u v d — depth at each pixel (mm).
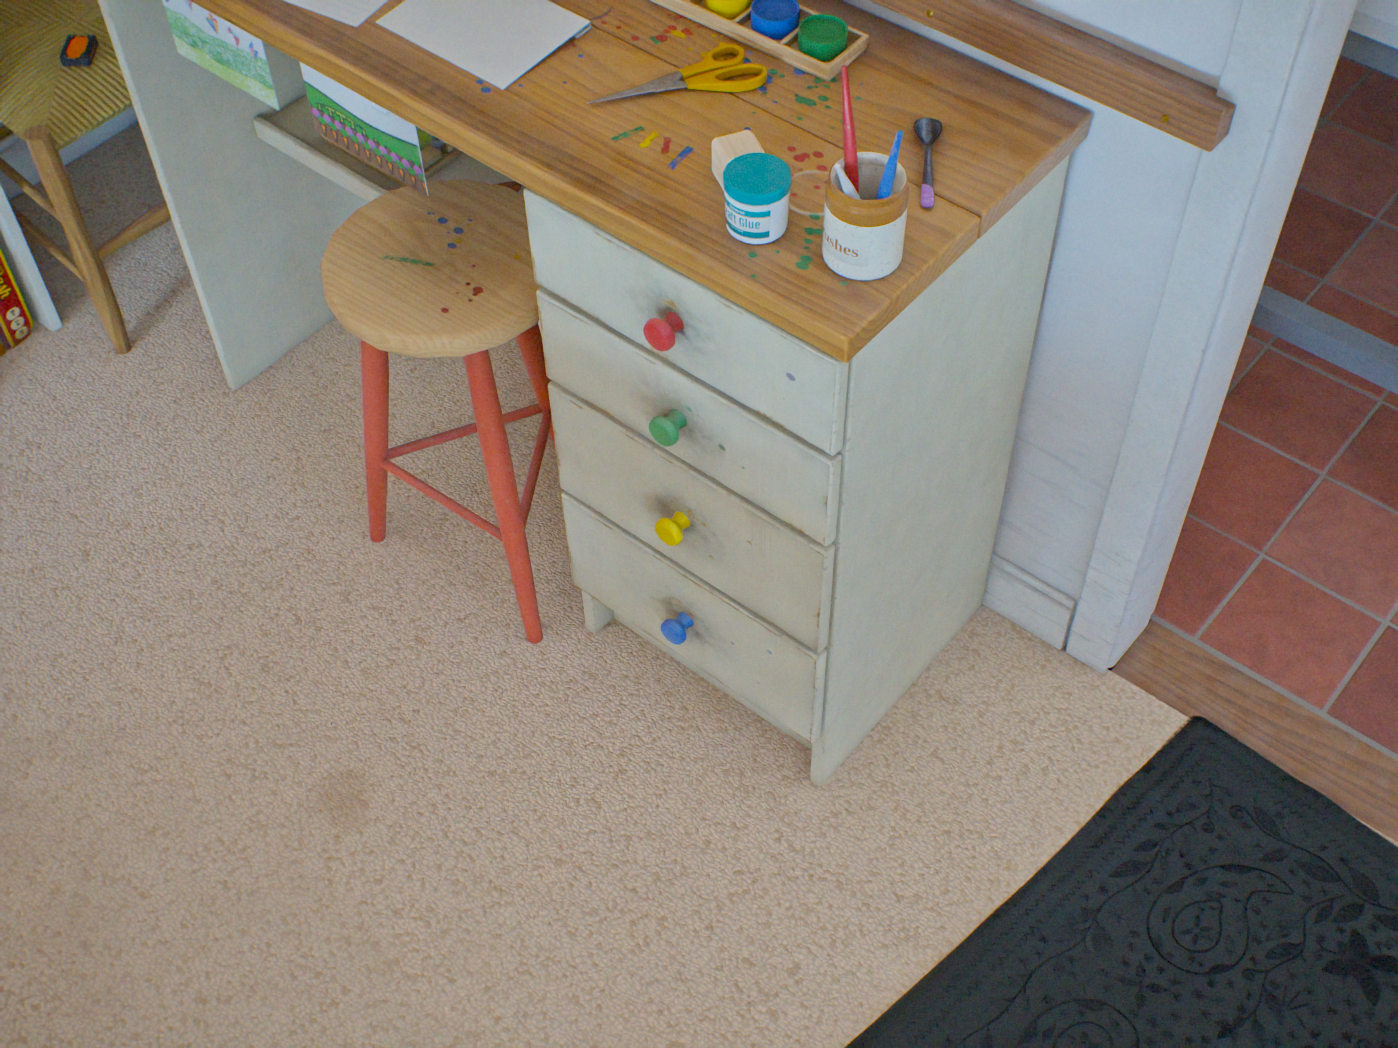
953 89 1857
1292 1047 2112
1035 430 2232
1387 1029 2125
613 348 1921
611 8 1953
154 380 2831
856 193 1604
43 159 2535
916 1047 2113
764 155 1683
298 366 2850
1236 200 1771
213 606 2541
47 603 2545
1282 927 2212
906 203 1620
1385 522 2636
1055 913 2225
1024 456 2281
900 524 2046
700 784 2349
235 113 2506
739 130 1814
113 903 2240
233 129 2518
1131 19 1730
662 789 2344
